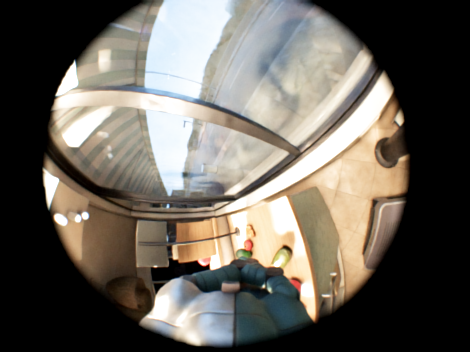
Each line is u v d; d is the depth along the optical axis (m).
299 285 0.105
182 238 0.416
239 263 0.090
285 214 0.276
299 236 0.205
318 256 0.174
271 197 1.236
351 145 0.386
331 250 0.217
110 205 0.659
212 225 0.546
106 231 0.616
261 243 0.334
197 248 0.414
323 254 0.186
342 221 0.390
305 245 0.181
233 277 0.066
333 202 0.520
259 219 0.383
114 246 0.657
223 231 0.589
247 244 0.366
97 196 0.454
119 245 0.802
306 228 0.248
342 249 0.275
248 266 0.081
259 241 0.348
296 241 0.207
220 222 0.627
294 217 0.243
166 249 0.298
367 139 0.262
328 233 0.298
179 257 0.337
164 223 0.375
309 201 0.390
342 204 0.437
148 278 0.933
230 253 0.495
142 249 0.239
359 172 0.338
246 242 0.377
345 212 0.391
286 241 0.238
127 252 0.948
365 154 0.289
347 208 0.384
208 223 0.546
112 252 0.538
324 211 0.434
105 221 0.669
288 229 0.248
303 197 0.379
